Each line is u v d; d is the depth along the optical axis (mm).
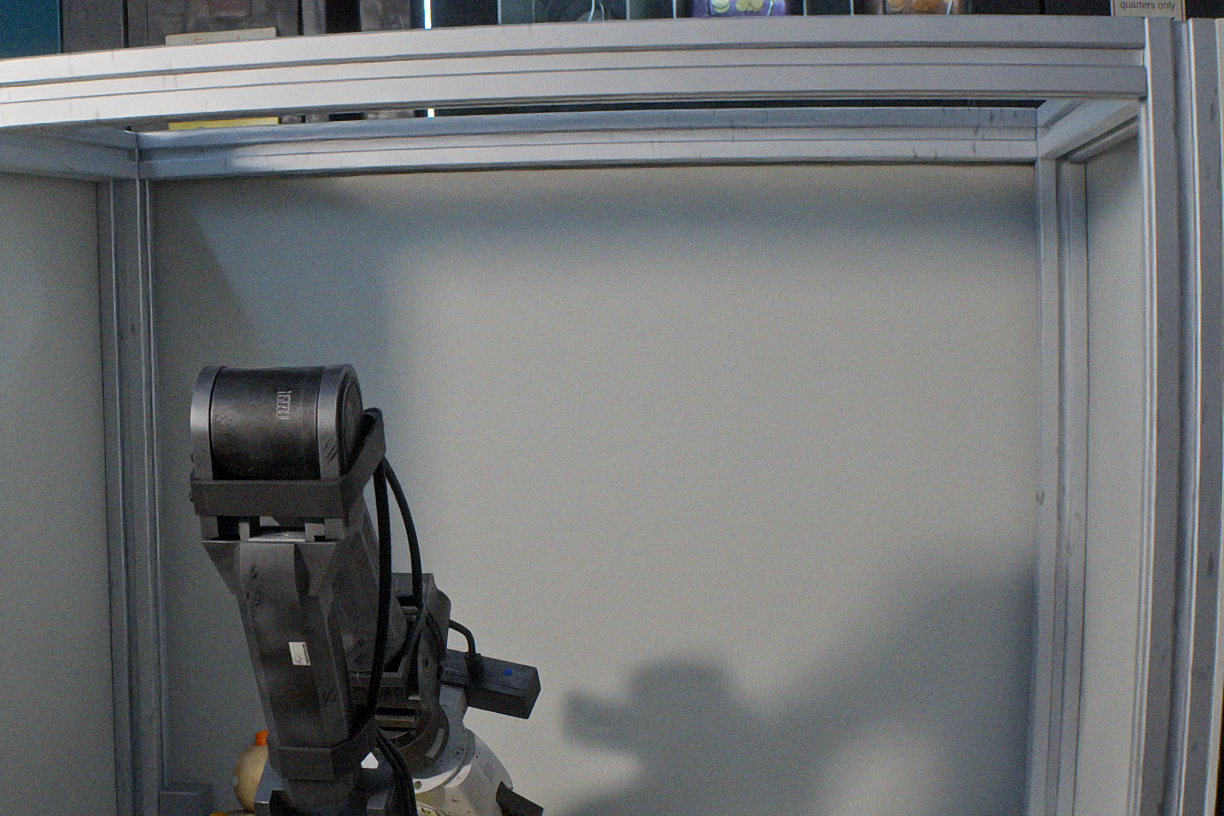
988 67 928
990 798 1538
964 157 1444
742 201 1547
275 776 1175
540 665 1658
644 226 1578
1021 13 1661
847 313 1530
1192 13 1601
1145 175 928
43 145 1506
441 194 1633
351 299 1672
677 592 1609
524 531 1647
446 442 1660
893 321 1518
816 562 1565
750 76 972
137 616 1735
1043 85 919
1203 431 913
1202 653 927
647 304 1586
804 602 1573
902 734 1558
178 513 1752
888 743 1563
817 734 1583
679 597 1609
